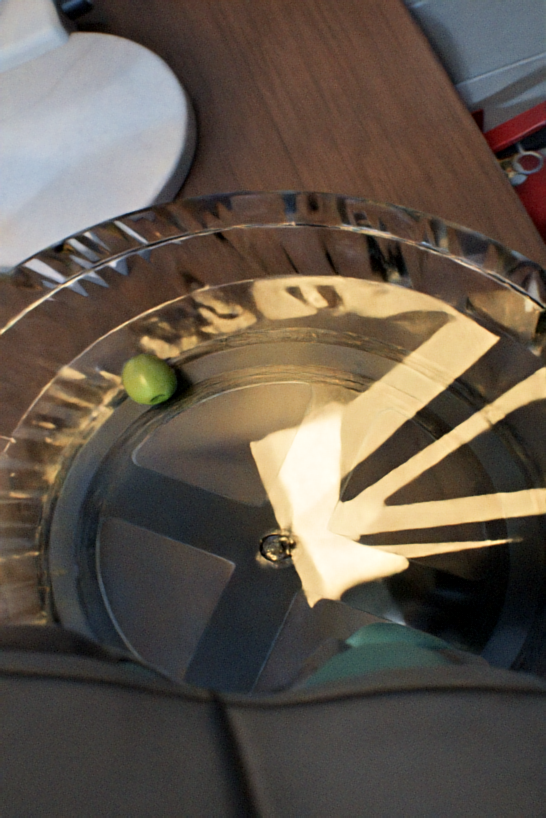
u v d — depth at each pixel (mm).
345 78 358
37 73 386
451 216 329
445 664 71
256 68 372
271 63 371
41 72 385
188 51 385
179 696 52
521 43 684
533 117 654
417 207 334
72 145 369
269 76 369
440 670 55
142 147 358
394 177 340
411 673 55
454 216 329
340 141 351
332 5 369
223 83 375
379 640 158
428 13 611
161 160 353
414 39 353
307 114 359
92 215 356
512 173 699
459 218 328
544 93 781
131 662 73
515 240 319
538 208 749
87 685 51
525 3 629
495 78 730
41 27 376
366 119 350
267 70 370
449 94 342
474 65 700
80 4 386
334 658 79
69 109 374
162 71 365
